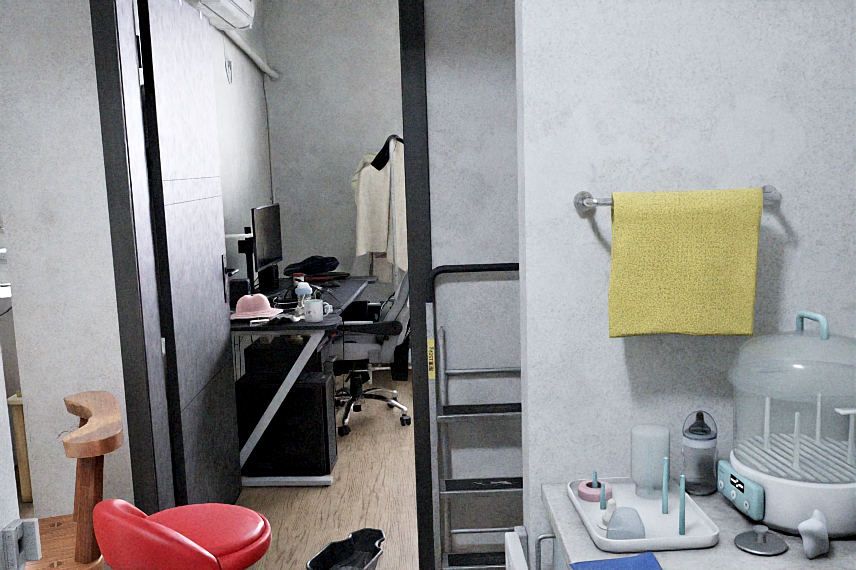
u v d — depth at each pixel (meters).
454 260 2.625
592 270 1.505
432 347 2.575
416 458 2.707
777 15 1.445
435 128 2.563
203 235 3.283
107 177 2.554
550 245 1.497
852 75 1.463
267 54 6.194
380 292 6.476
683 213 1.403
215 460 3.351
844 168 1.487
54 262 2.602
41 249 2.595
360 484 3.866
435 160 2.578
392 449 4.324
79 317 2.629
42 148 2.549
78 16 2.494
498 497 2.745
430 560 2.760
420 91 2.534
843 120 1.474
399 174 5.500
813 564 1.220
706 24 1.445
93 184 2.569
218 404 3.431
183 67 3.080
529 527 1.584
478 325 2.658
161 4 2.835
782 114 1.470
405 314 4.563
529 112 1.461
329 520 3.486
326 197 6.359
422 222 2.593
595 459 1.559
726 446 1.560
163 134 2.806
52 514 2.724
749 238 1.420
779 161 1.483
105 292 2.619
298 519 3.506
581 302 1.514
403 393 5.365
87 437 2.107
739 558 1.245
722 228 1.411
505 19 2.519
